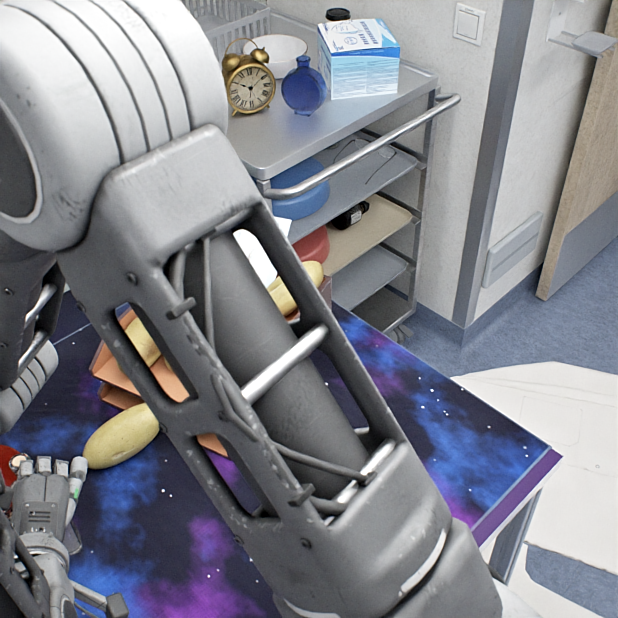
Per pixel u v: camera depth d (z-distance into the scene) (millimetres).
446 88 1908
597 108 2065
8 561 546
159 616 954
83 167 274
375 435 368
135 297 299
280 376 324
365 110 1697
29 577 612
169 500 1079
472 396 1222
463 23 1757
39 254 398
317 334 342
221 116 326
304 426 330
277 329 332
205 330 301
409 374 1258
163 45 300
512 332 2479
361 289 2140
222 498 350
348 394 1226
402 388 1235
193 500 1079
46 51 267
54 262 435
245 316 321
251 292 327
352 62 1682
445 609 342
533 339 2455
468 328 2364
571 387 2287
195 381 304
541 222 2391
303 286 342
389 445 357
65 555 700
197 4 2004
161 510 1067
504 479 1104
